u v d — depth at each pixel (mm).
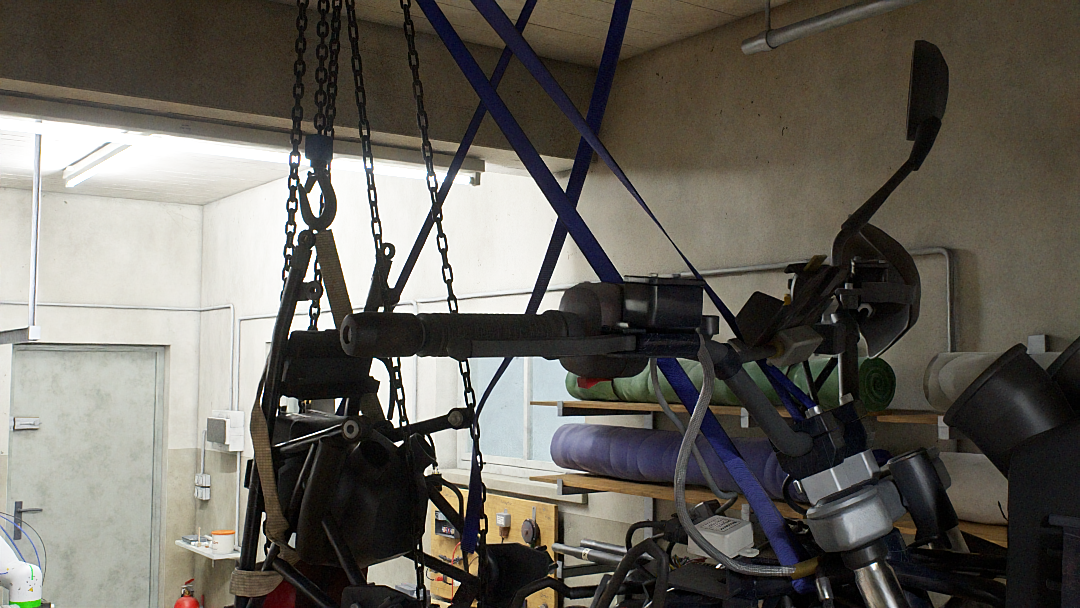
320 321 5560
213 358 6784
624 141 3692
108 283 6704
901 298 1293
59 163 5635
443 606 4426
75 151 5323
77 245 6612
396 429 1814
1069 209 2442
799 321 1138
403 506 1668
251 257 6349
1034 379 933
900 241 2795
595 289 924
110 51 2881
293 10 3183
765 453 2816
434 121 3436
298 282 1638
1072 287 2429
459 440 4647
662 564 1109
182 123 3138
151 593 6877
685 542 1141
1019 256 2533
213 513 6674
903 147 2800
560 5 3168
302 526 1551
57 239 6549
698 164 3400
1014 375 933
